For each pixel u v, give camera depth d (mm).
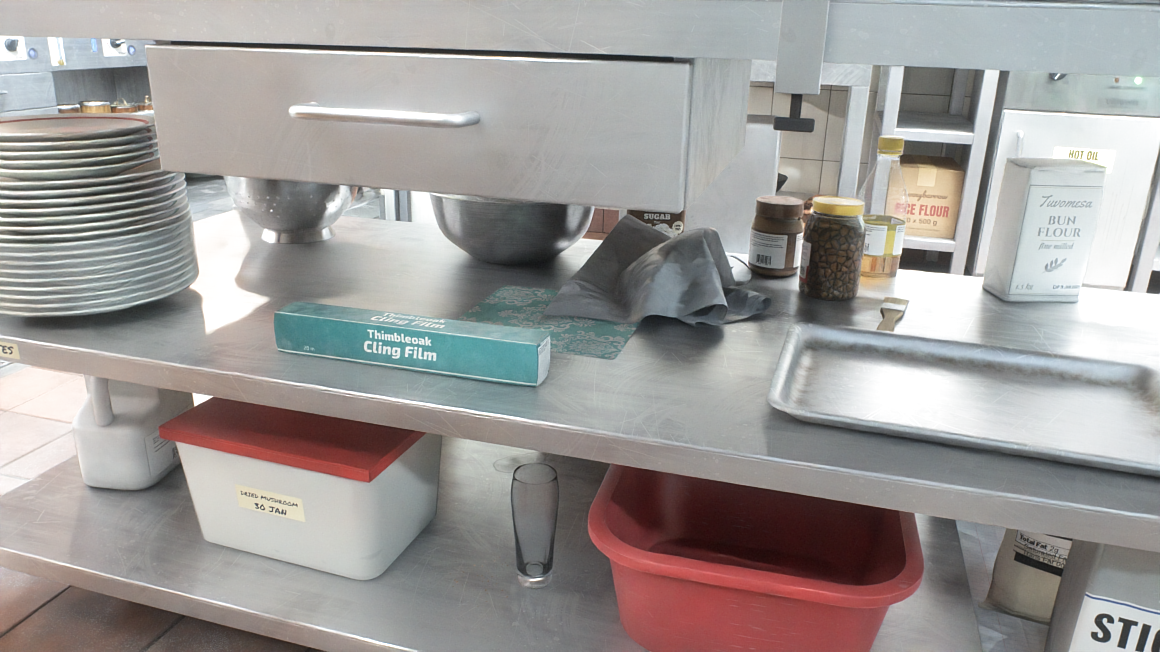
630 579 918
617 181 678
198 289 1164
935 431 756
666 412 831
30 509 1195
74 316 1049
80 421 1227
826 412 789
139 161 1022
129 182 1069
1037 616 1011
